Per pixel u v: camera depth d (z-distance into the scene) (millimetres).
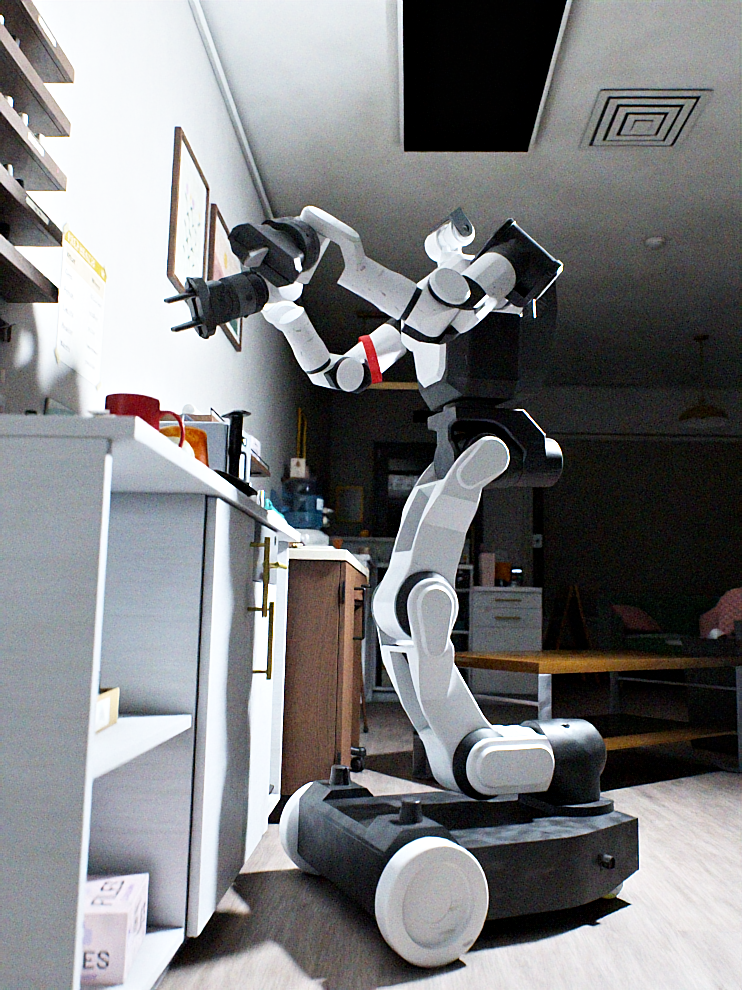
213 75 3237
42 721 914
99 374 2111
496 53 3183
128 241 2311
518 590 5543
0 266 1452
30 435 954
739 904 1783
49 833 899
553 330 1906
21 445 953
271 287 1805
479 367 1807
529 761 1761
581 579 7742
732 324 6188
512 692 5478
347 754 2616
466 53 3187
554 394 7908
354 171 4148
